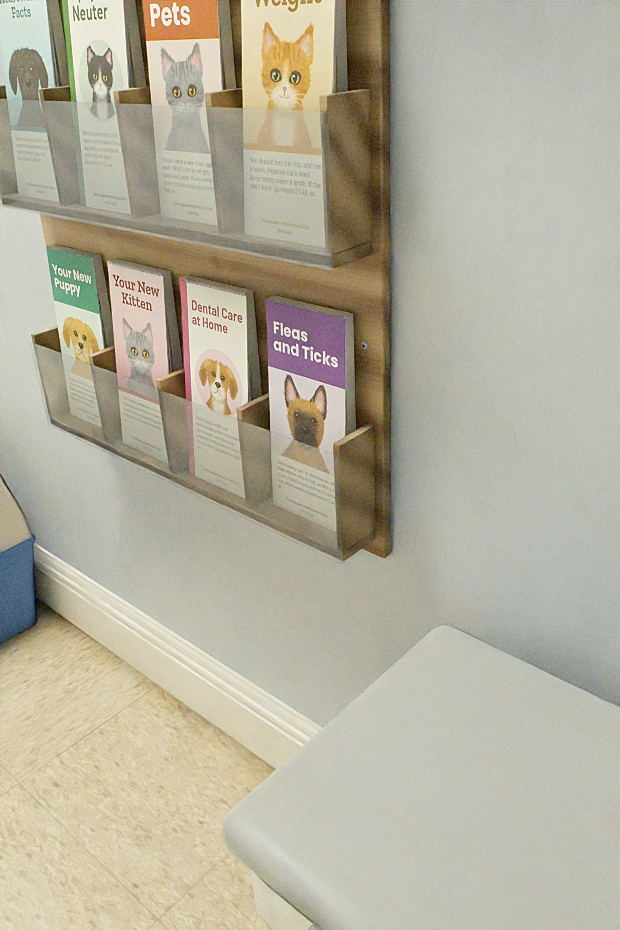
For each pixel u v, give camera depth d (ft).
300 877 1.789
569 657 2.361
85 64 2.581
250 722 3.732
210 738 3.934
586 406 2.008
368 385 2.416
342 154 2.011
